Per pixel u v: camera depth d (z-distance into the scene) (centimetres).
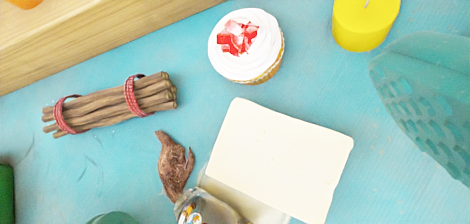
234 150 21.6
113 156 28.9
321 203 18.8
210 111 26.4
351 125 22.1
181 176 25.3
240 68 21.5
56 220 29.5
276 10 26.4
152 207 26.2
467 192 18.8
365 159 21.3
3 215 30.2
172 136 27.1
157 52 29.9
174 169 25.4
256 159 20.9
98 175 29.0
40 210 30.5
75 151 30.7
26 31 26.9
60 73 34.1
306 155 19.8
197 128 26.4
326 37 24.3
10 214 31.0
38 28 26.4
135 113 25.4
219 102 26.3
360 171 21.2
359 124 21.9
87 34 28.4
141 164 27.6
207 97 26.8
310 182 19.3
